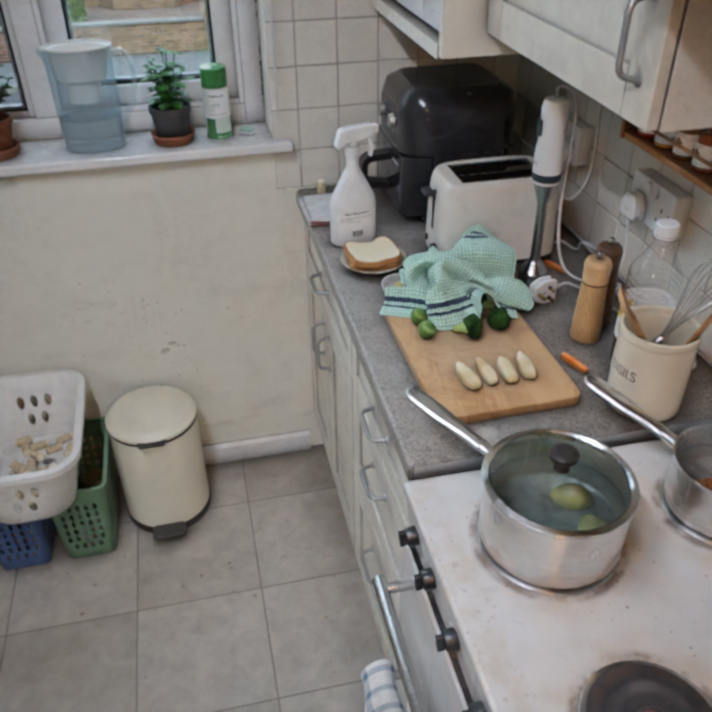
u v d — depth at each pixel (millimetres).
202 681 1868
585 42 1040
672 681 885
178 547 2211
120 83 1952
